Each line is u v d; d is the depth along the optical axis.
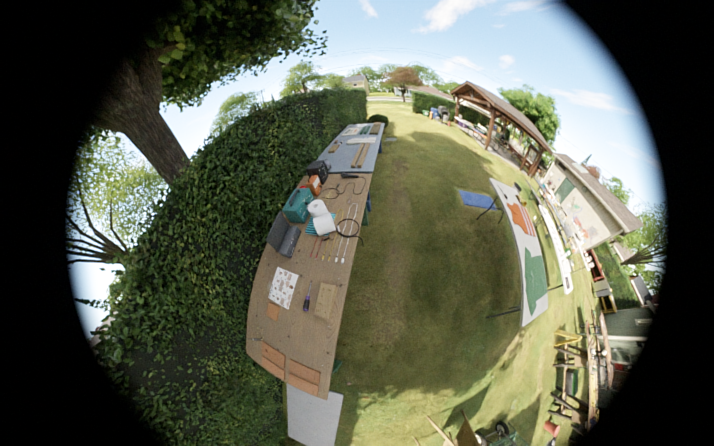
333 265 0.834
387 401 0.503
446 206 1.891
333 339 0.582
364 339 1.113
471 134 4.524
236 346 0.346
